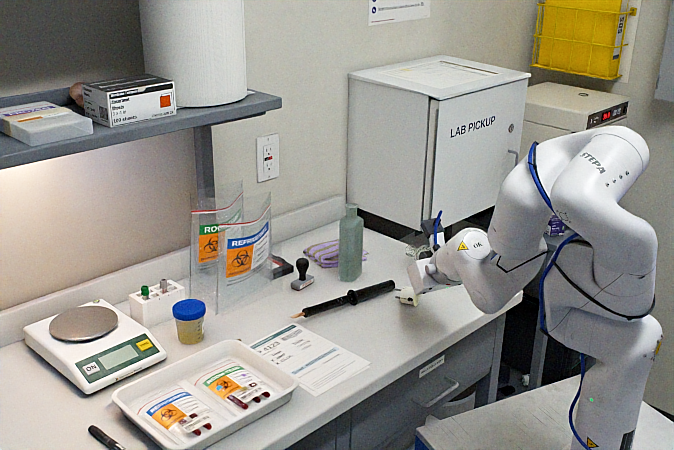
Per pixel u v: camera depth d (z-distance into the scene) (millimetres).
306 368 1397
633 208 2459
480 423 1387
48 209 1457
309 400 1308
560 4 2385
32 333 1407
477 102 1883
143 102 1258
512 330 2691
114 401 1242
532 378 2367
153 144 1586
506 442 1339
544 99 2268
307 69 1842
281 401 1283
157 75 1346
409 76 1935
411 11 2056
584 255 1109
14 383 1341
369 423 1453
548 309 1164
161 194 1639
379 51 2012
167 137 1606
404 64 2067
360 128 1975
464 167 1928
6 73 1324
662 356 2531
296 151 1898
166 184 1640
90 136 1182
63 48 1384
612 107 2238
